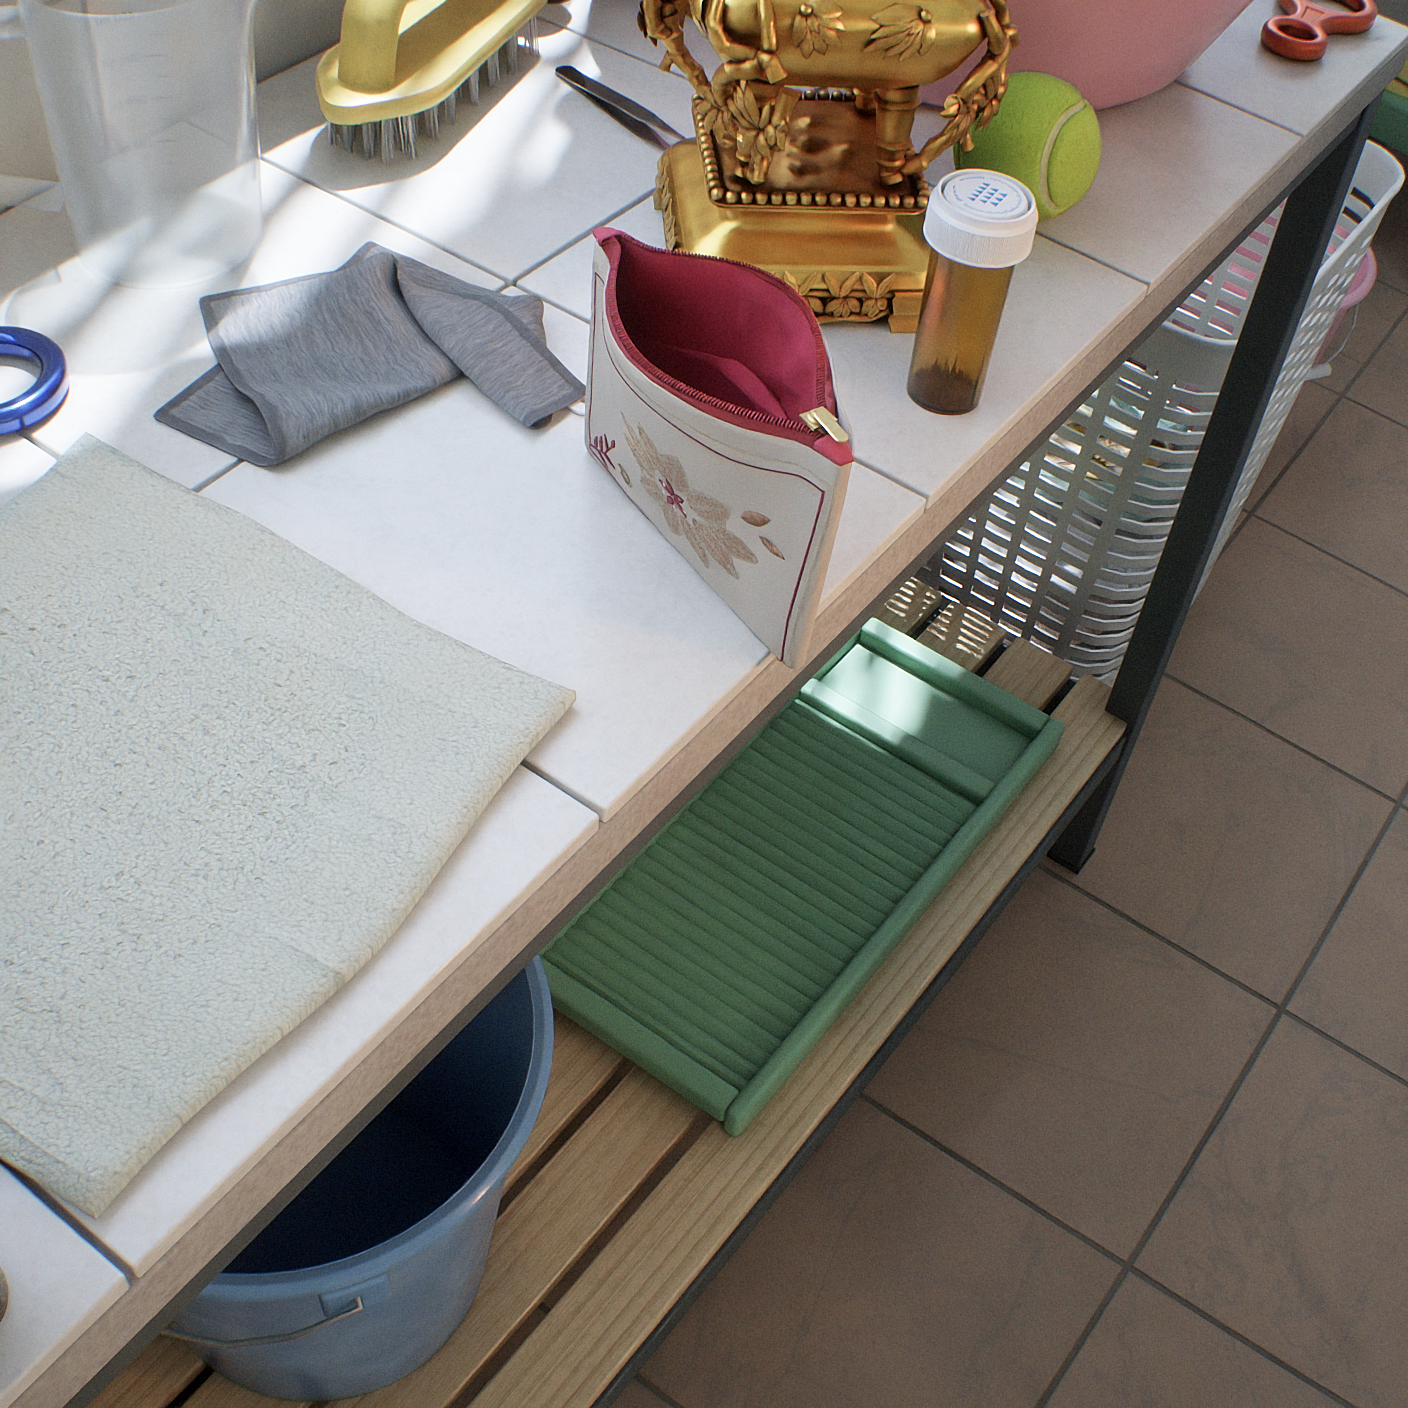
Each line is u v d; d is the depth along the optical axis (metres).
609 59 0.840
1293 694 1.746
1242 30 0.940
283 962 0.472
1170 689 1.733
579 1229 1.079
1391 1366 1.269
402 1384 1.000
